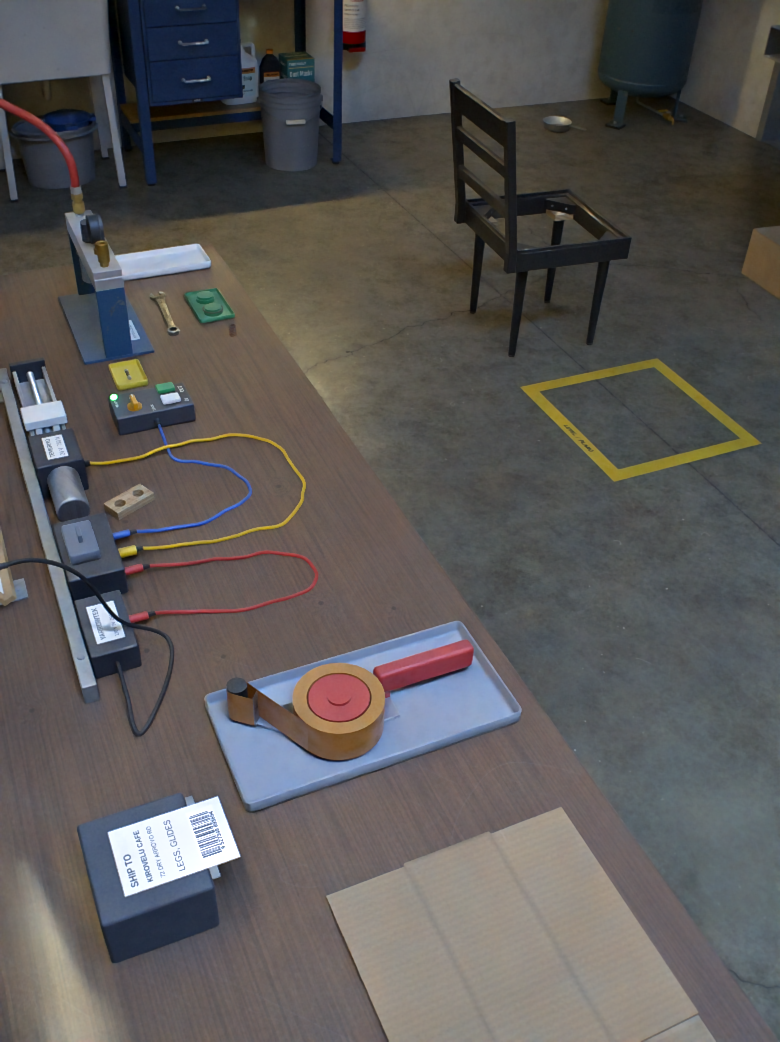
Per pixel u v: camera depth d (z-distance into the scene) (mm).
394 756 1154
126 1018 928
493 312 3881
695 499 3009
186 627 1323
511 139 3037
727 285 4159
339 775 1131
